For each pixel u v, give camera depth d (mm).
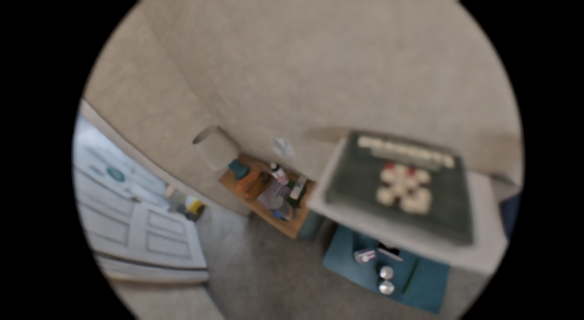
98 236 357
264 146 758
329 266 692
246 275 1095
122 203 740
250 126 649
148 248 725
